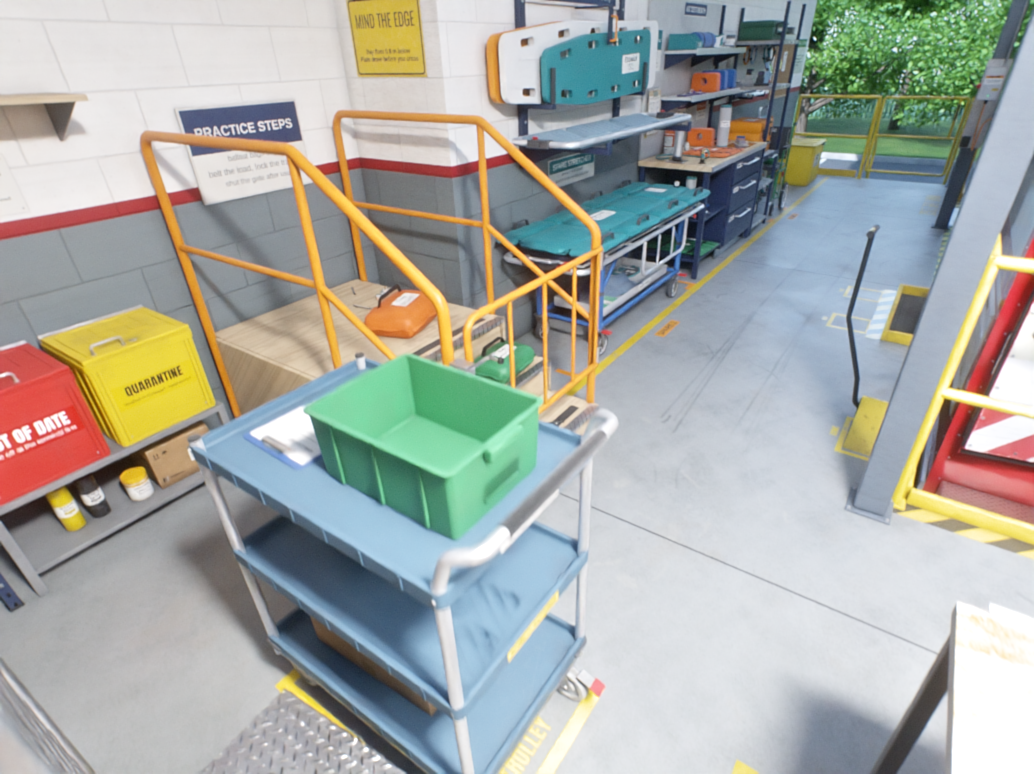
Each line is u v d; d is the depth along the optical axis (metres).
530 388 2.814
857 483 2.533
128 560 2.241
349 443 1.105
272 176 2.851
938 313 1.904
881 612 1.955
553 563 1.437
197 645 1.909
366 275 3.450
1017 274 2.452
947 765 0.827
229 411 3.038
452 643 0.999
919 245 5.487
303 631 1.684
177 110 2.429
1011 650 0.956
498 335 2.949
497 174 3.227
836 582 2.069
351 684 1.538
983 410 2.606
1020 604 1.972
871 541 2.235
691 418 3.008
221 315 2.855
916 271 4.864
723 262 5.165
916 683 1.737
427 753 1.382
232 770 1.232
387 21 2.736
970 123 5.477
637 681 1.764
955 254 1.807
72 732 1.674
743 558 2.178
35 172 2.126
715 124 5.842
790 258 5.229
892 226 6.077
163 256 2.560
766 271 4.940
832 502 2.432
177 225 2.502
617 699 1.716
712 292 4.541
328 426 1.117
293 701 1.360
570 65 3.147
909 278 4.723
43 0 2.019
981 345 2.745
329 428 1.118
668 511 2.410
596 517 2.390
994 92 5.227
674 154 4.482
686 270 5.001
